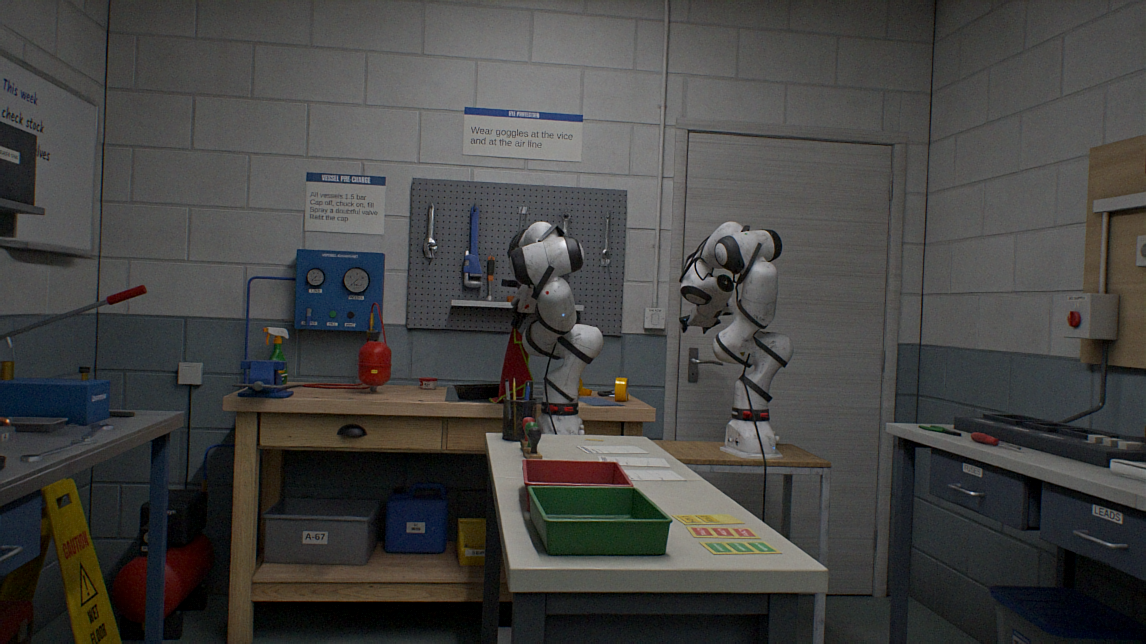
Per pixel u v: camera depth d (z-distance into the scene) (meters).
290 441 3.170
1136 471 2.009
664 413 3.908
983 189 3.618
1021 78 3.394
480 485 3.829
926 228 4.048
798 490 4.004
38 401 2.413
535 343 2.831
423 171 3.781
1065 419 2.809
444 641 3.300
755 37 3.949
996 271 3.504
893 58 4.028
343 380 3.753
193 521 3.378
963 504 2.503
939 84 3.986
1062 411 3.088
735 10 3.936
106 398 2.559
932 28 4.049
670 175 3.911
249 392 3.112
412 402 3.165
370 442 3.204
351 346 3.755
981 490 2.420
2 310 2.878
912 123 4.044
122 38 3.627
